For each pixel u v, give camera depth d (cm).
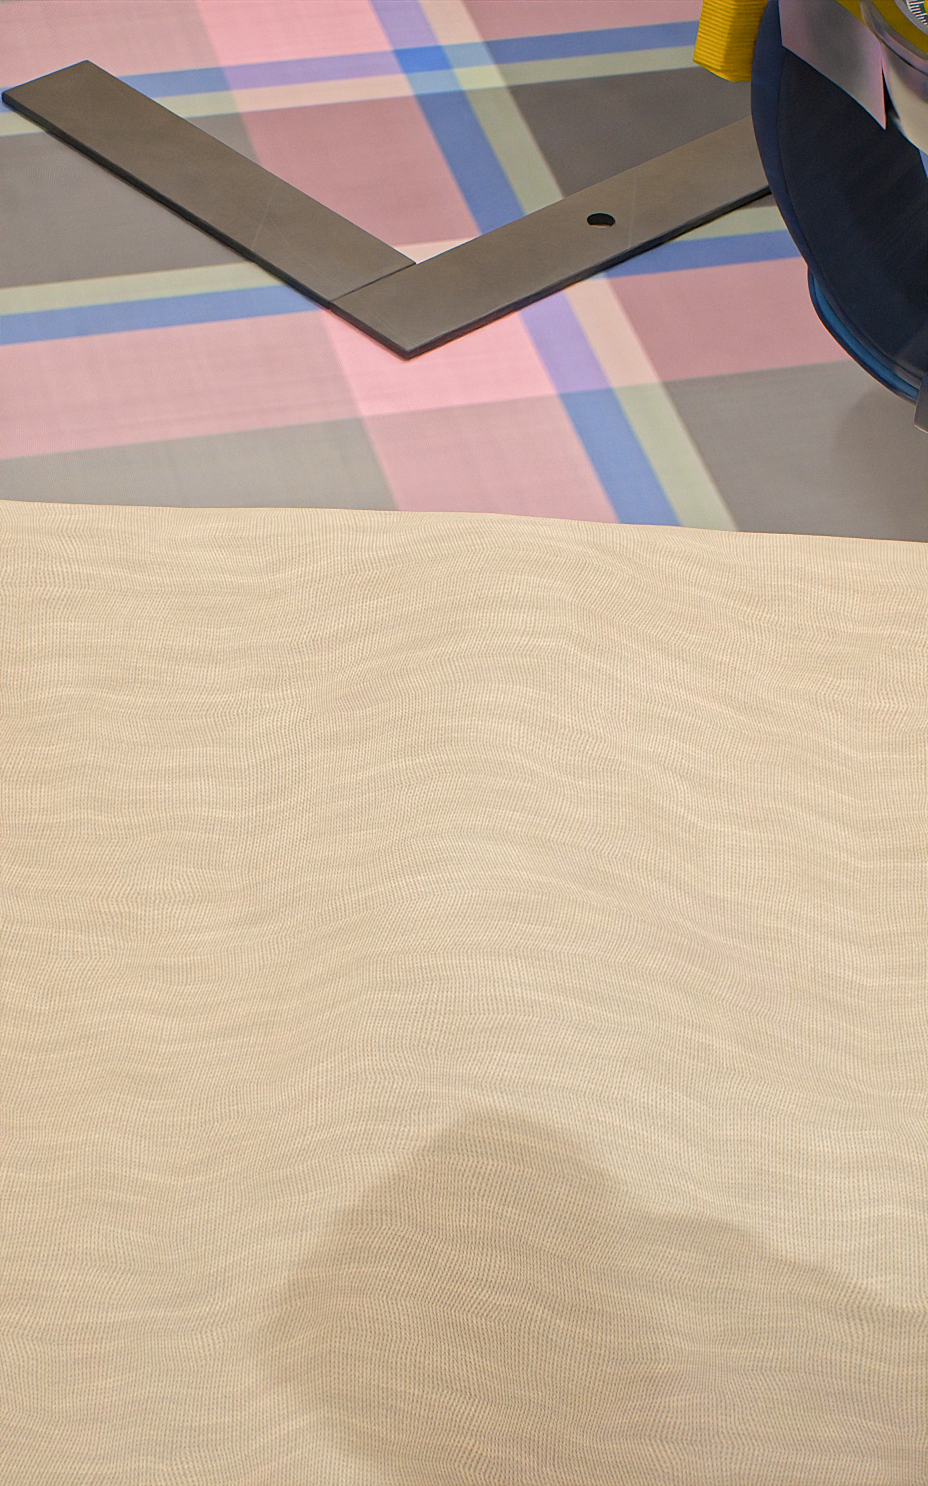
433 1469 36.5
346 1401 37.1
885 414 54.9
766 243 58.8
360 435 54.2
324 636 46.9
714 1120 40.8
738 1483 37.4
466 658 45.6
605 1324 38.8
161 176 59.5
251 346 56.0
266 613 47.4
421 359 55.8
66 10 64.4
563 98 62.3
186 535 48.5
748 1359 38.7
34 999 43.0
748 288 57.7
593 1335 38.6
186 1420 37.7
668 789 45.1
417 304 56.7
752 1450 37.7
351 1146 39.8
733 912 43.9
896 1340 39.0
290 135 61.1
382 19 64.4
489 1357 38.0
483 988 41.4
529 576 46.7
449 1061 40.6
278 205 58.9
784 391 55.4
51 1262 39.6
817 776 46.1
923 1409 38.2
